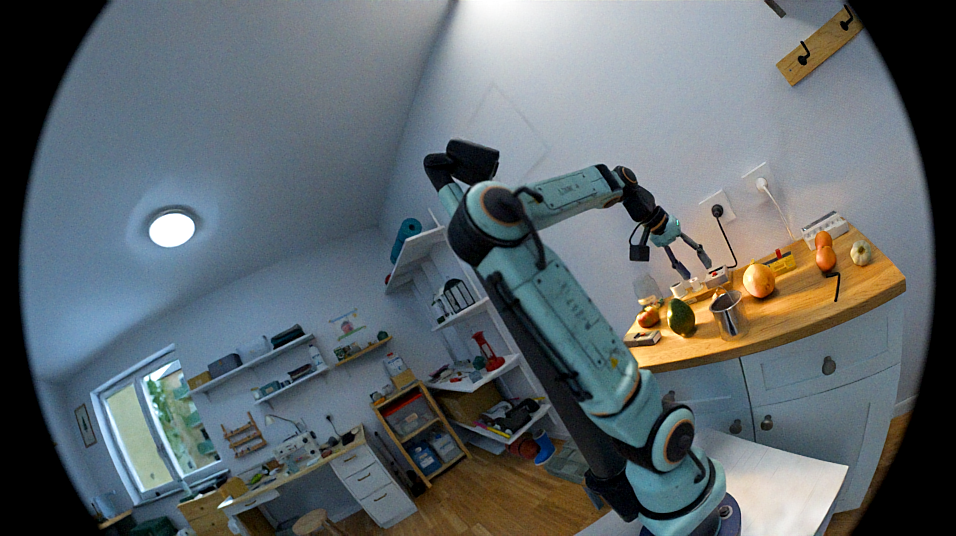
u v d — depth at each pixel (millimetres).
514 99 975
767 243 474
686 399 471
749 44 285
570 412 297
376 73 1153
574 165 912
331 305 2361
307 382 2006
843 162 200
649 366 509
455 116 1281
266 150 1146
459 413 1960
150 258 954
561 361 217
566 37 682
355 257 2634
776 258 404
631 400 198
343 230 2540
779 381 276
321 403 1992
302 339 1972
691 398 460
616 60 611
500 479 1532
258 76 742
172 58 348
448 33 1043
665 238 371
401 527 1319
